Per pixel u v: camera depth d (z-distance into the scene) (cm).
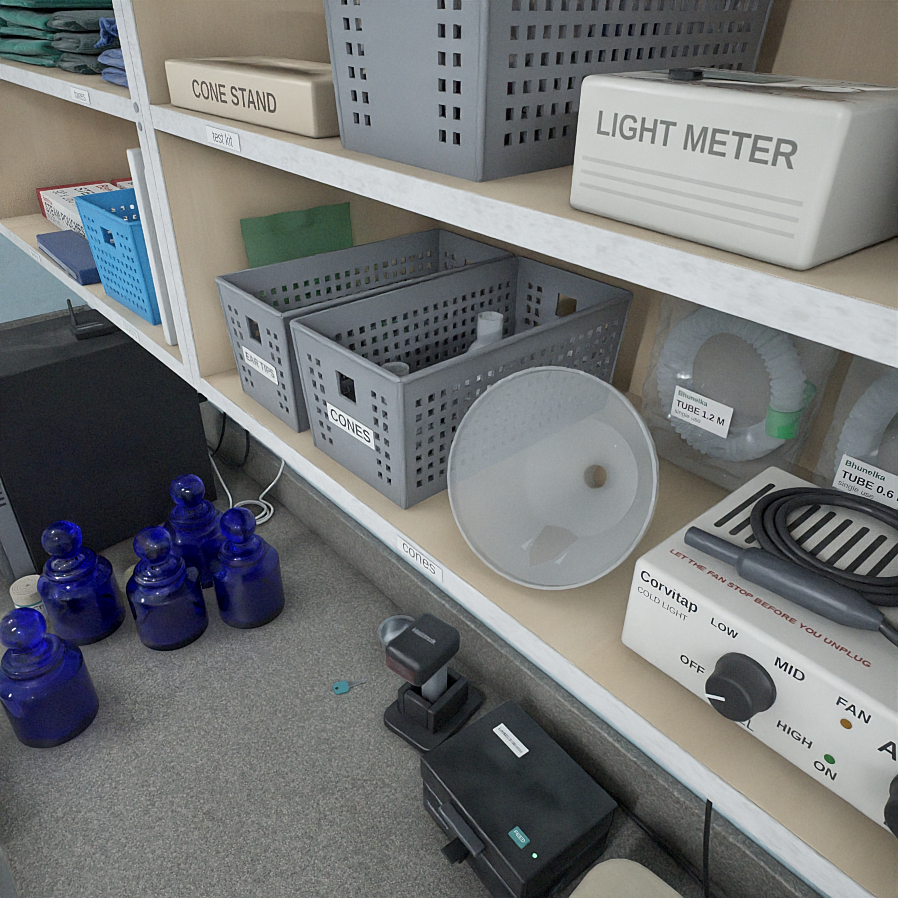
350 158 42.6
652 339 68.6
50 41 84.3
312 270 71.1
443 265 80.7
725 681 35.9
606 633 45.2
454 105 37.0
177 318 72.5
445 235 79.0
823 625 36.2
